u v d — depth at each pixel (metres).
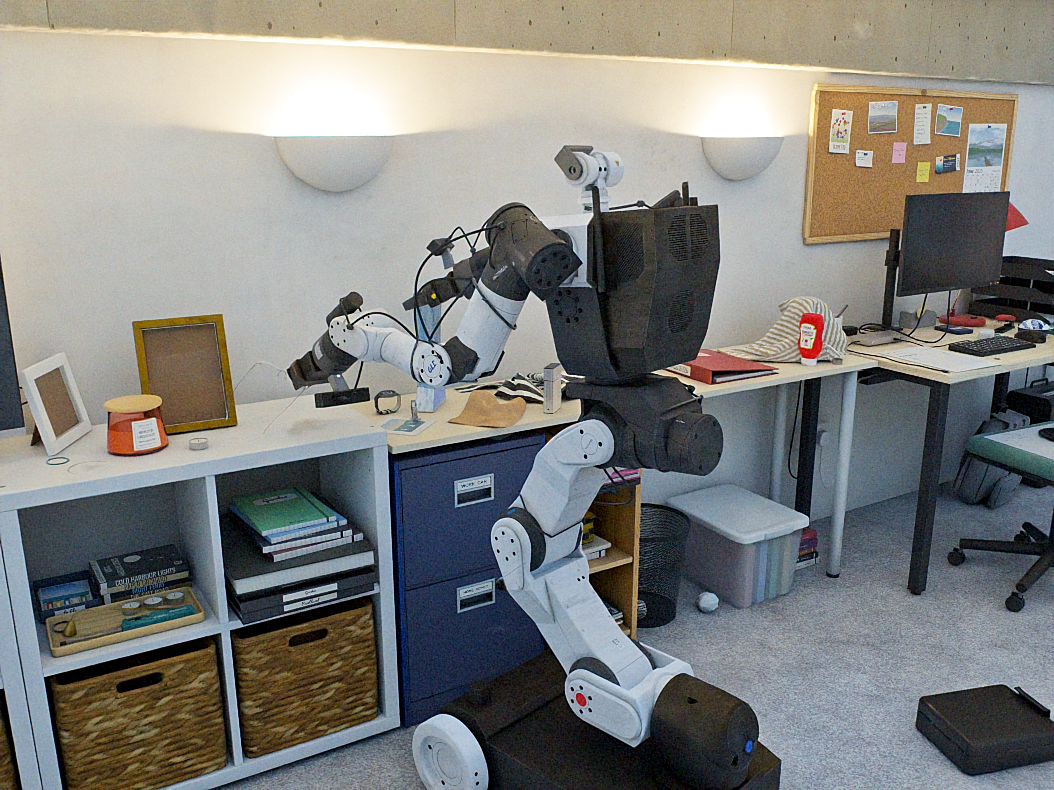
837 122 3.135
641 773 1.863
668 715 1.805
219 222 2.182
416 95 2.363
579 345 1.734
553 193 2.635
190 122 2.100
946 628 2.752
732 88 2.884
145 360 2.018
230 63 2.116
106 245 2.067
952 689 2.442
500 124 2.502
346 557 2.052
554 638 2.017
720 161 2.865
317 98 2.236
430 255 1.610
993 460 2.933
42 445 1.970
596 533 2.693
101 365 2.117
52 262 2.018
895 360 2.883
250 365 2.296
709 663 2.576
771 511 2.970
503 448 2.250
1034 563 2.920
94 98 1.990
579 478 1.886
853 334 3.276
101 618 1.984
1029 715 2.182
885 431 3.657
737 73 2.881
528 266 1.544
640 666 1.956
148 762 1.956
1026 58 3.529
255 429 2.079
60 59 1.940
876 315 3.475
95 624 1.959
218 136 2.138
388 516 2.122
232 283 2.229
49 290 2.027
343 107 2.273
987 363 2.842
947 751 2.160
